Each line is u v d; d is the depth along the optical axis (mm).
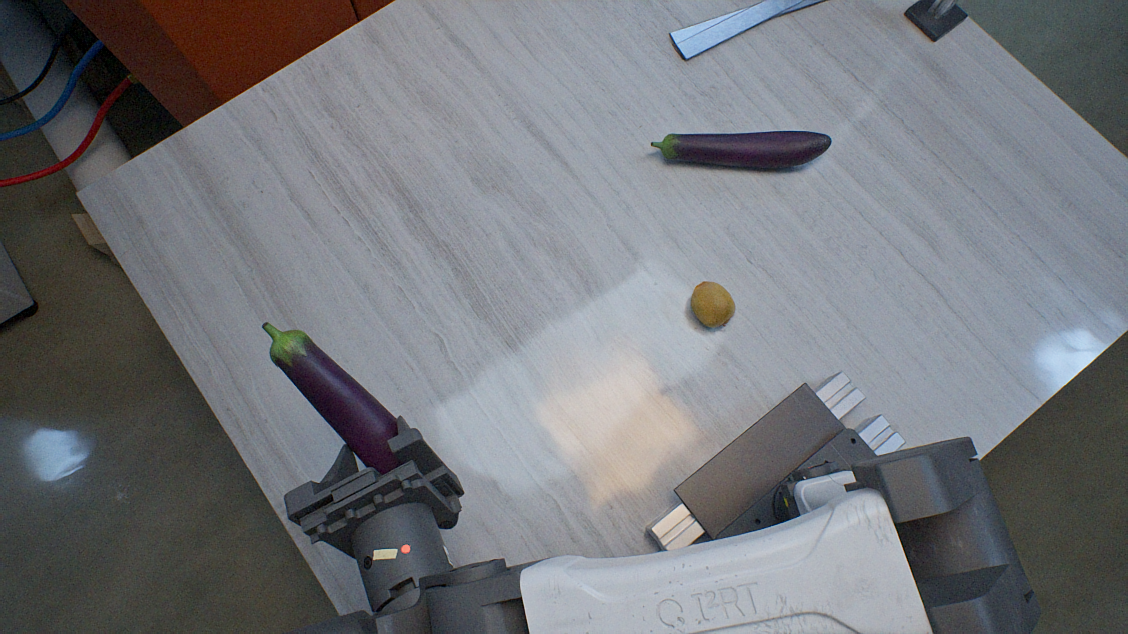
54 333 1584
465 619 348
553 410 810
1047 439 1512
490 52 948
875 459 357
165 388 1548
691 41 942
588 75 938
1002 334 835
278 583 1433
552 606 337
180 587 1431
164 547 1453
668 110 922
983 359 826
